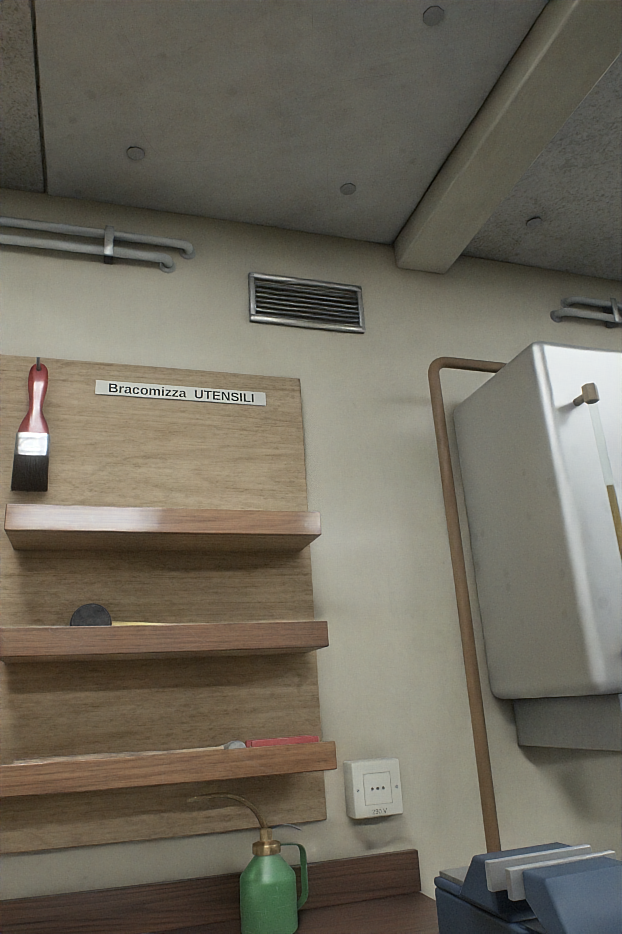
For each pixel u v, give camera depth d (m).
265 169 1.242
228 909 0.955
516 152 1.160
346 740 1.103
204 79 1.051
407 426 1.337
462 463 1.314
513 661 1.125
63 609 1.022
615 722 0.962
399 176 1.279
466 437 1.303
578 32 0.944
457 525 1.169
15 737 0.947
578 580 0.987
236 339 1.289
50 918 0.890
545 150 1.236
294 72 1.049
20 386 1.114
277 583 1.133
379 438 1.310
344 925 0.904
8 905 0.881
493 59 1.045
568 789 1.187
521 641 1.106
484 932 0.616
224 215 1.354
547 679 1.037
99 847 0.951
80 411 1.130
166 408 1.177
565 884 0.526
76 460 1.102
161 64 1.021
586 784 1.201
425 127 1.169
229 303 1.310
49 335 1.181
